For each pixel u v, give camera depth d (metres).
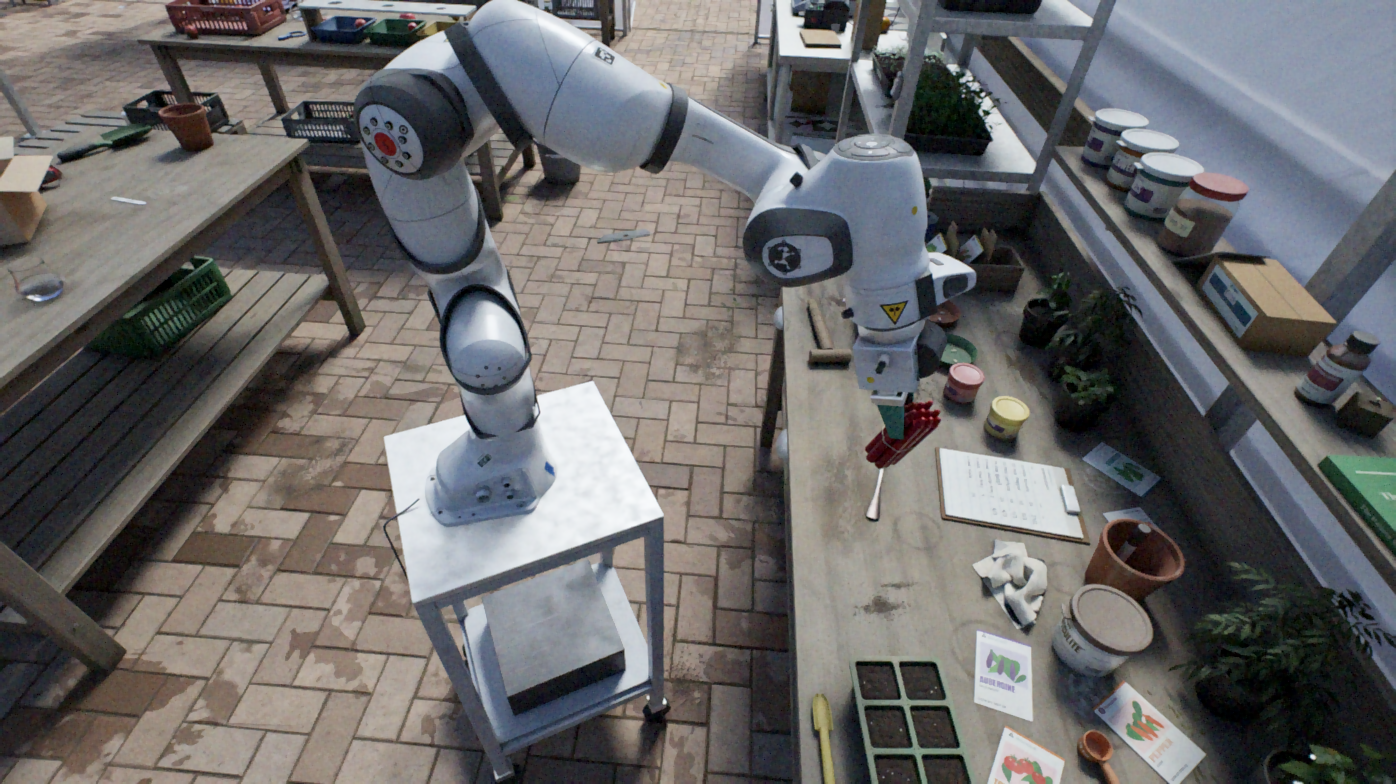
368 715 1.686
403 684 1.746
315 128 3.654
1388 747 0.781
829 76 4.467
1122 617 0.898
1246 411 1.157
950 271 0.677
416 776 1.586
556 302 3.044
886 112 2.128
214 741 1.631
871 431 1.277
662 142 0.669
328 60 3.102
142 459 1.959
